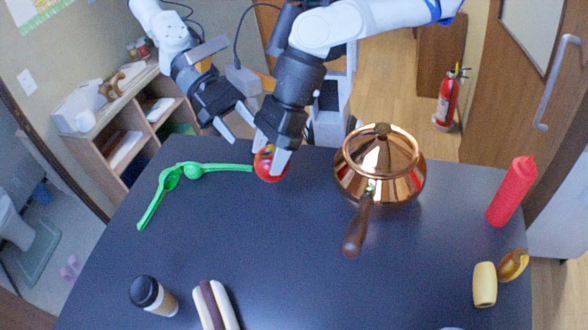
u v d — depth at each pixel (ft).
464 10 4.936
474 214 1.704
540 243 3.068
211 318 1.400
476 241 1.570
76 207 6.054
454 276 1.454
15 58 2.370
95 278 1.752
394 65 8.172
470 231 1.628
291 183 2.152
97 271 1.797
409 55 8.568
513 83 2.518
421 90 6.743
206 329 1.336
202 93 1.691
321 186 2.090
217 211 2.070
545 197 2.246
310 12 1.229
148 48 4.772
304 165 2.257
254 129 5.985
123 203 2.275
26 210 6.388
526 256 1.170
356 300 1.486
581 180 2.067
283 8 1.352
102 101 3.638
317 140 3.079
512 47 2.458
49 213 6.081
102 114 3.426
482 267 1.322
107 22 3.891
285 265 1.707
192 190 2.255
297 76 1.412
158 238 1.965
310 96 1.499
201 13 4.665
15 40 2.272
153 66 4.232
